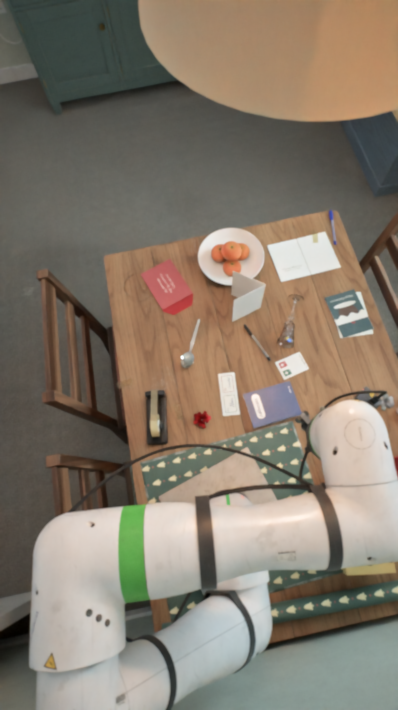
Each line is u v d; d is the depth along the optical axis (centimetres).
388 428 113.7
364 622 102.6
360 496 55.5
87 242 232.1
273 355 123.1
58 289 124.6
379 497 55.0
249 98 33.9
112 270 136.9
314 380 119.7
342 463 57.5
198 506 57.1
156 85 276.1
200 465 112.5
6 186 250.2
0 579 171.9
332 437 59.0
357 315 126.0
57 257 229.4
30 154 258.9
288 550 53.8
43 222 238.8
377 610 98.3
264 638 76.9
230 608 74.4
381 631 95.0
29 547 175.8
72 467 106.1
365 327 124.4
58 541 53.3
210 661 65.1
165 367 123.4
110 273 136.5
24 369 205.9
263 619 77.9
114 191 244.6
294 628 97.8
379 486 55.4
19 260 230.0
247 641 72.2
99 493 121.2
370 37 28.8
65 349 208.7
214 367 122.7
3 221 240.6
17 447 191.7
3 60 271.8
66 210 241.2
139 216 237.0
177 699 59.2
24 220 240.1
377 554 54.0
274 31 29.2
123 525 54.3
